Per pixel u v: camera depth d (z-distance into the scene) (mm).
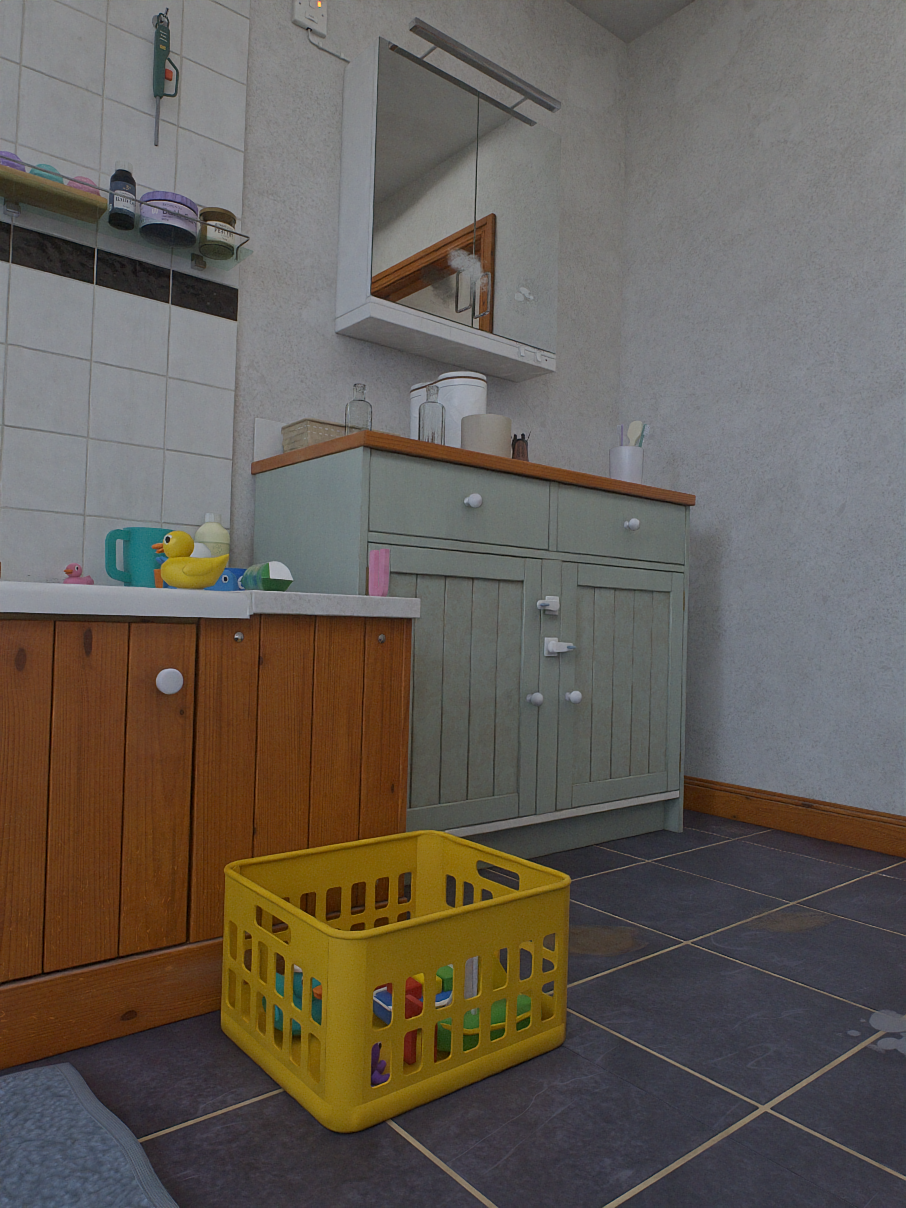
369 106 1926
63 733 980
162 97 1708
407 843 1247
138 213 1705
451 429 1906
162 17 1708
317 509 1644
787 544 2213
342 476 1576
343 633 1221
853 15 2119
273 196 1908
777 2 2286
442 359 2192
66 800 982
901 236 2011
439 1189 763
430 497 1625
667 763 2100
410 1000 972
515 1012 978
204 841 1089
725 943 1386
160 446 1735
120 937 1022
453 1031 919
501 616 1752
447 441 1911
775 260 2268
